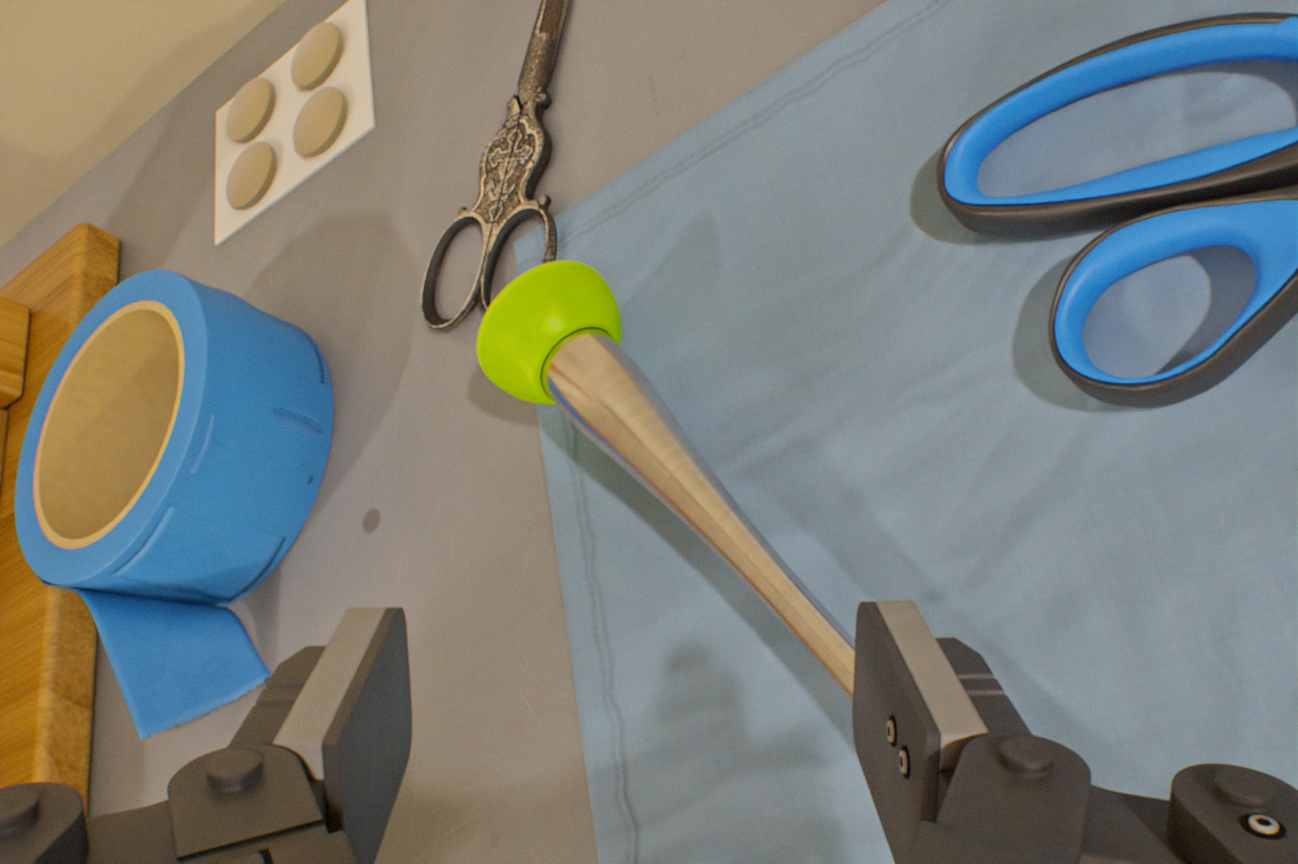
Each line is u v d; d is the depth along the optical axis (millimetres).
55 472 395
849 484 263
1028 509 237
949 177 258
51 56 535
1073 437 236
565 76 367
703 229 312
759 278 296
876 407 265
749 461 281
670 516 290
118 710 406
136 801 384
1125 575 222
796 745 251
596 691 287
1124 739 214
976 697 137
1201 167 226
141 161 525
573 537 306
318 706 127
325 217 423
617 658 286
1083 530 230
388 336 380
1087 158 253
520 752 296
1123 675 217
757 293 295
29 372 481
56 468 396
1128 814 114
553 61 369
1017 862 91
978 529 242
